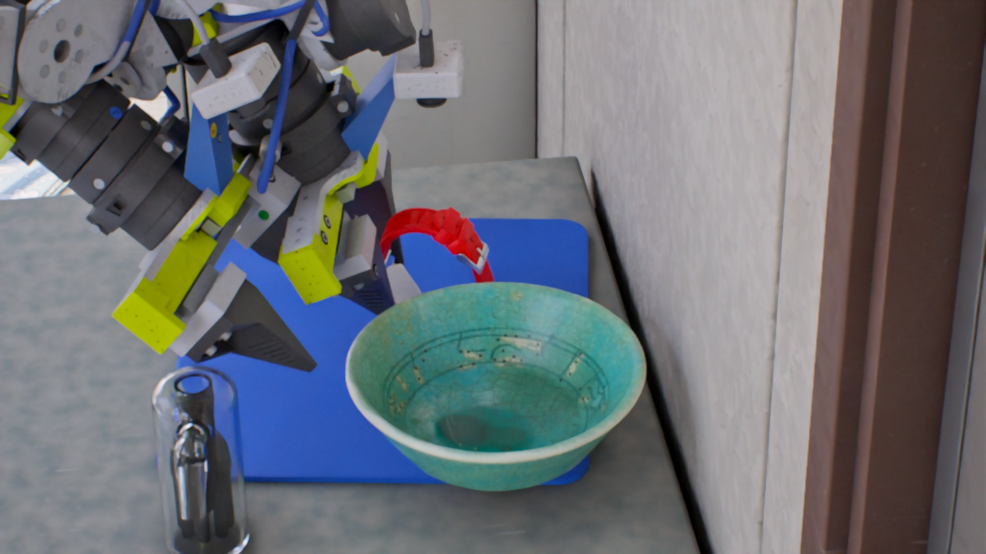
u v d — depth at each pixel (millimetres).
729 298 1242
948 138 901
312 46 1345
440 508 1360
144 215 1324
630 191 1514
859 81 905
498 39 1875
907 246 925
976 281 908
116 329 1500
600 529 1345
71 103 1298
